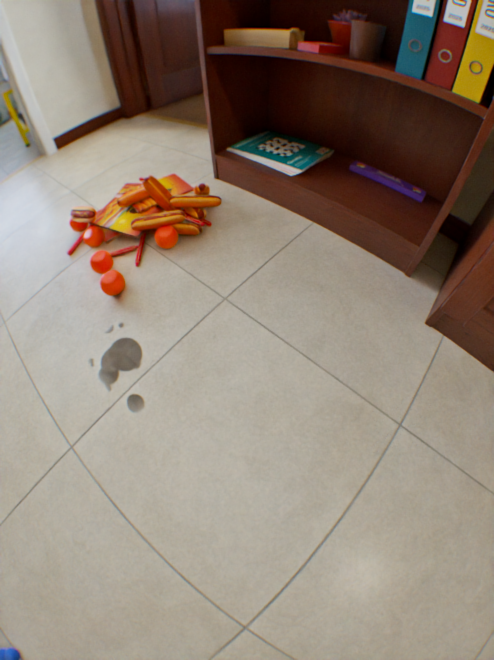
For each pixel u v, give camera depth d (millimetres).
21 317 598
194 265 667
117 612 299
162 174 914
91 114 1208
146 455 446
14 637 224
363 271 657
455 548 344
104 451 446
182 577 344
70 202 860
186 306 605
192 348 553
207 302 610
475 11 185
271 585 340
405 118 575
